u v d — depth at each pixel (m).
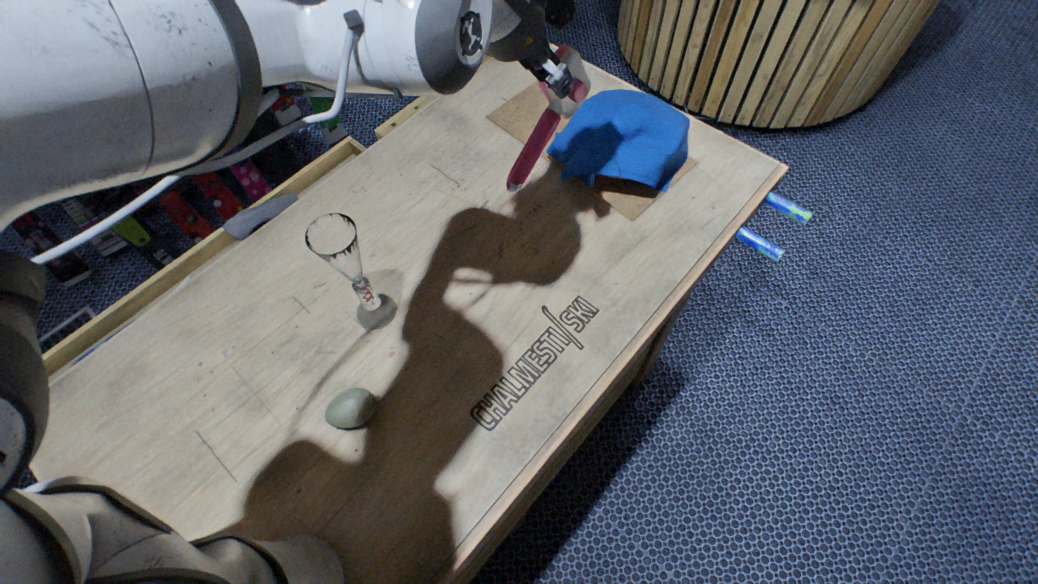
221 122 0.255
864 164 2.144
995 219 1.988
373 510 0.750
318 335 0.892
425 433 0.803
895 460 1.563
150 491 0.772
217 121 0.252
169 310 0.925
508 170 1.066
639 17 2.186
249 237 1.000
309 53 0.431
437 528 0.736
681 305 1.256
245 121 0.271
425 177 1.063
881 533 1.470
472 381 0.843
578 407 0.817
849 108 2.167
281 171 1.846
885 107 2.299
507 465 0.776
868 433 1.616
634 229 0.983
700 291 1.873
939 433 1.603
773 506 1.513
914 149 2.179
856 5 1.697
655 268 0.939
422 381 0.845
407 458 0.785
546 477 1.309
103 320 0.952
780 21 1.773
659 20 2.061
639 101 0.953
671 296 0.910
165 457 0.797
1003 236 1.946
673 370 1.739
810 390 1.681
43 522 0.292
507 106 1.154
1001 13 2.611
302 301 0.927
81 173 0.216
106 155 0.217
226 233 1.047
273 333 0.897
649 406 1.670
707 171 1.049
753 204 1.005
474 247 0.974
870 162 2.147
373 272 0.953
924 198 2.054
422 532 0.734
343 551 0.725
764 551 1.453
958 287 1.857
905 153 2.164
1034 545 1.444
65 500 0.348
